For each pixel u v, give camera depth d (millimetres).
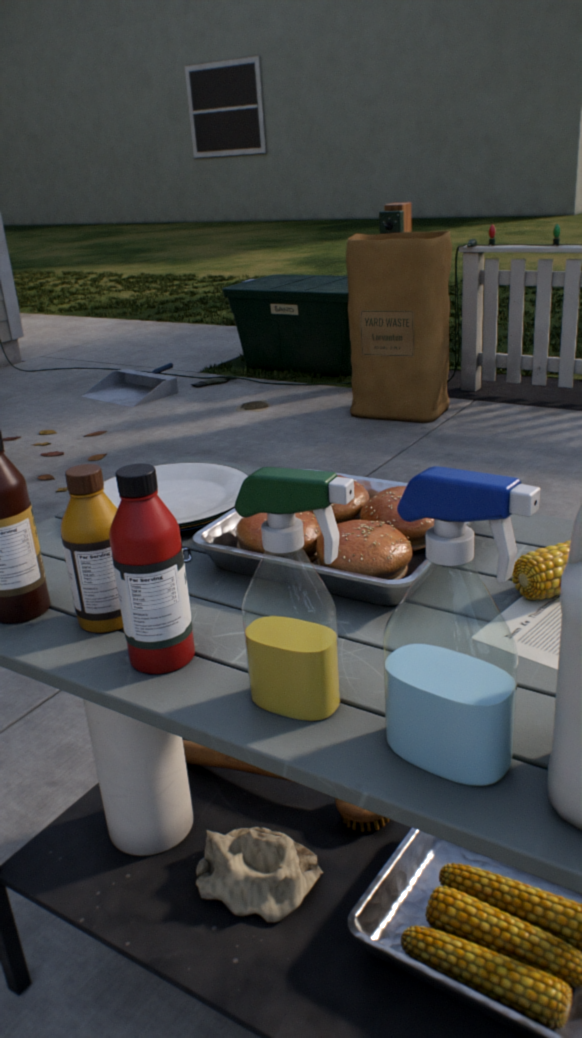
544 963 897
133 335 5547
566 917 934
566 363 3592
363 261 3289
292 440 3339
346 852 1101
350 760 653
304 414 3654
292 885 1022
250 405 3811
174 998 1159
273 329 4293
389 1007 900
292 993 922
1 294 4812
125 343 5322
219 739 690
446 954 907
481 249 3588
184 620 772
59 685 792
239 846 1065
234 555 929
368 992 917
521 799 603
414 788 620
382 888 999
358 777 635
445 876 1012
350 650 794
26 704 1815
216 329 5552
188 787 1147
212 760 1241
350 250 3311
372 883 996
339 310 4029
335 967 948
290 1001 914
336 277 4454
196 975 950
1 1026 1137
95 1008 1153
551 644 781
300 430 3451
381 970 941
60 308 6724
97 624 847
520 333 3652
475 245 3625
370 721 695
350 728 688
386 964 947
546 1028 822
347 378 4193
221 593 914
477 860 1072
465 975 889
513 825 581
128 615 759
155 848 1114
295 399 3882
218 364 4639
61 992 1178
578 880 541
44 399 4176
